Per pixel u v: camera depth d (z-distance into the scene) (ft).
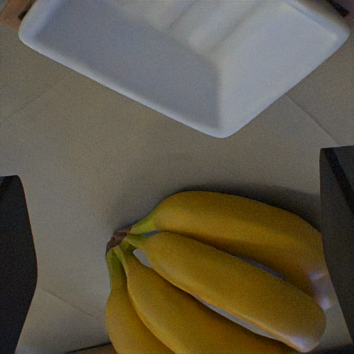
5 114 1.412
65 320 2.031
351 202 0.363
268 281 1.534
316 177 1.565
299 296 1.578
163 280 1.560
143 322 1.566
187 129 1.448
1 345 0.383
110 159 1.515
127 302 1.599
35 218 1.669
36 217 1.666
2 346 0.384
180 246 1.525
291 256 1.583
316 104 1.398
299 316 1.579
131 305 1.598
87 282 1.881
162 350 1.602
